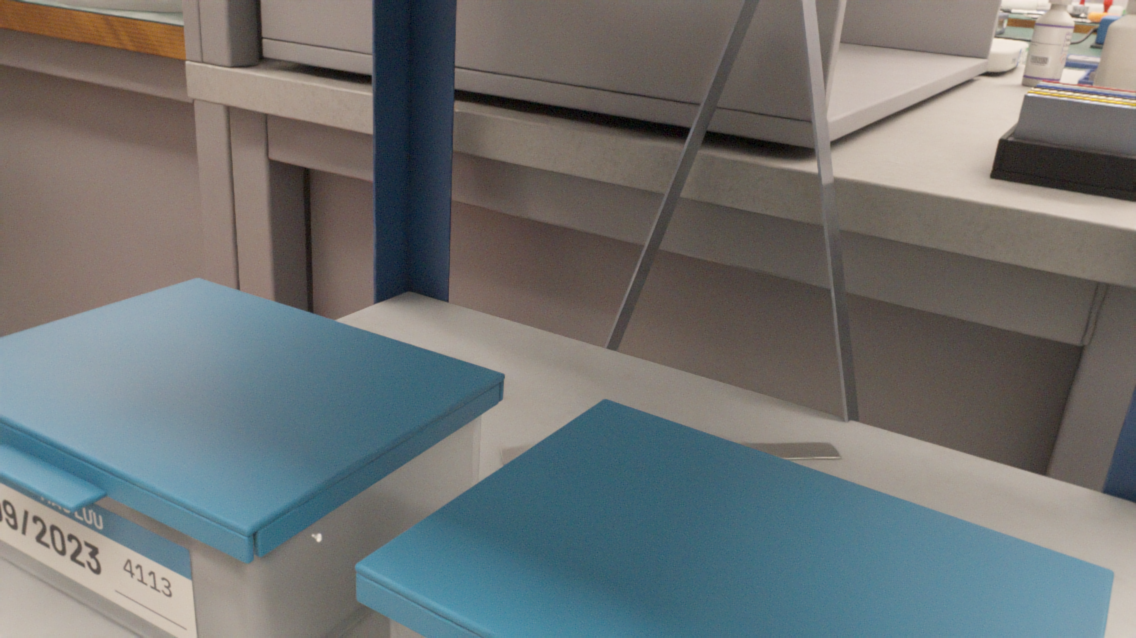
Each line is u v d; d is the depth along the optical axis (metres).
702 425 0.482
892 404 0.577
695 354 0.637
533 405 0.489
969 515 0.419
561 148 0.572
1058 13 0.957
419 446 0.320
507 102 0.641
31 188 1.046
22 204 1.064
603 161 0.560
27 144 1.026
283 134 0.714
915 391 0.568
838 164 0.522
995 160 0.512
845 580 0.254
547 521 0.270
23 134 1.025
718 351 0.627
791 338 0.598
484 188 0.634
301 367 0.352
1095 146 0.498
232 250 0.842
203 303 0.404
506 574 0.246
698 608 0.239
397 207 0.606
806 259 0.535
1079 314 0.472
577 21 0.565
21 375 0.330
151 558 0.290
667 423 0.332
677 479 0.297
